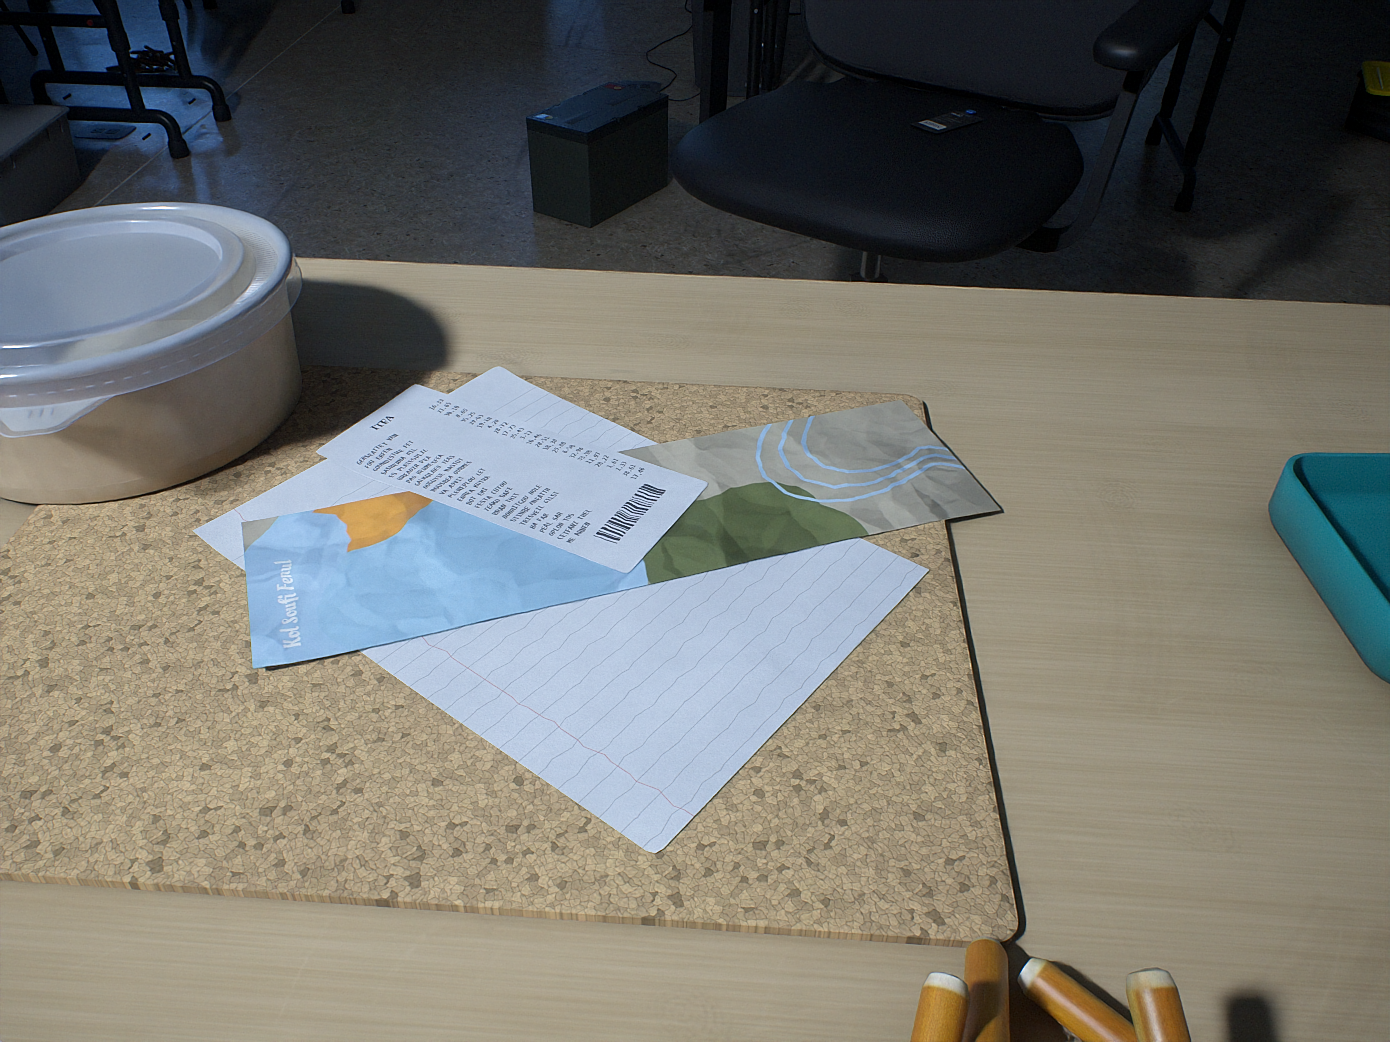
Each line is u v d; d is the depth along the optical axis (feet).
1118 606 1.224
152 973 0.873
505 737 1.049
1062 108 4.977
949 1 4.993
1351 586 1.166
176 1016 0.846
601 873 0.937
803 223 4.323
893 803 0.998
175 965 0.878
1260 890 0.946
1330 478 1.337
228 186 8.526
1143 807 1.012
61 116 8.092
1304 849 0.979
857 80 5.356
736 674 1.118
